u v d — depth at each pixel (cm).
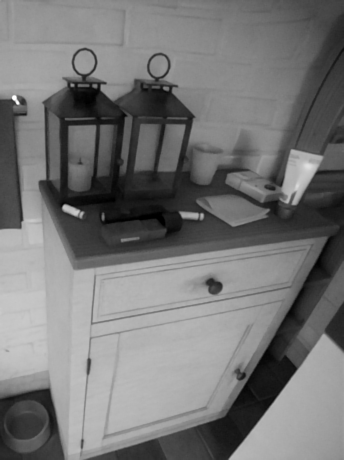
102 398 83.4
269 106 81.4
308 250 71.3
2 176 64.2
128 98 64.3
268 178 96.7
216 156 73.2
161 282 63.2
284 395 76.8
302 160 61.2
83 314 62.0
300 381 71.6
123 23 61.1
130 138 62.2
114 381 81.6
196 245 57.6
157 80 61.3
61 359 83.1
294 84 79.7
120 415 93.9
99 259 52.9
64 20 58.1
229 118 80.5
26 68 61.6
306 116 78.7
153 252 55.5
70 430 88.9
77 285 57.0
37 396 126.9
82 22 59.1
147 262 58.6
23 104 64.8
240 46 70.2
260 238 61.4
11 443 109.2
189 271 63.7
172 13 62.6
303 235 64.8
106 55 64.1
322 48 76.4
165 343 77.9
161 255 56.4
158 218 59.8
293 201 64.6
